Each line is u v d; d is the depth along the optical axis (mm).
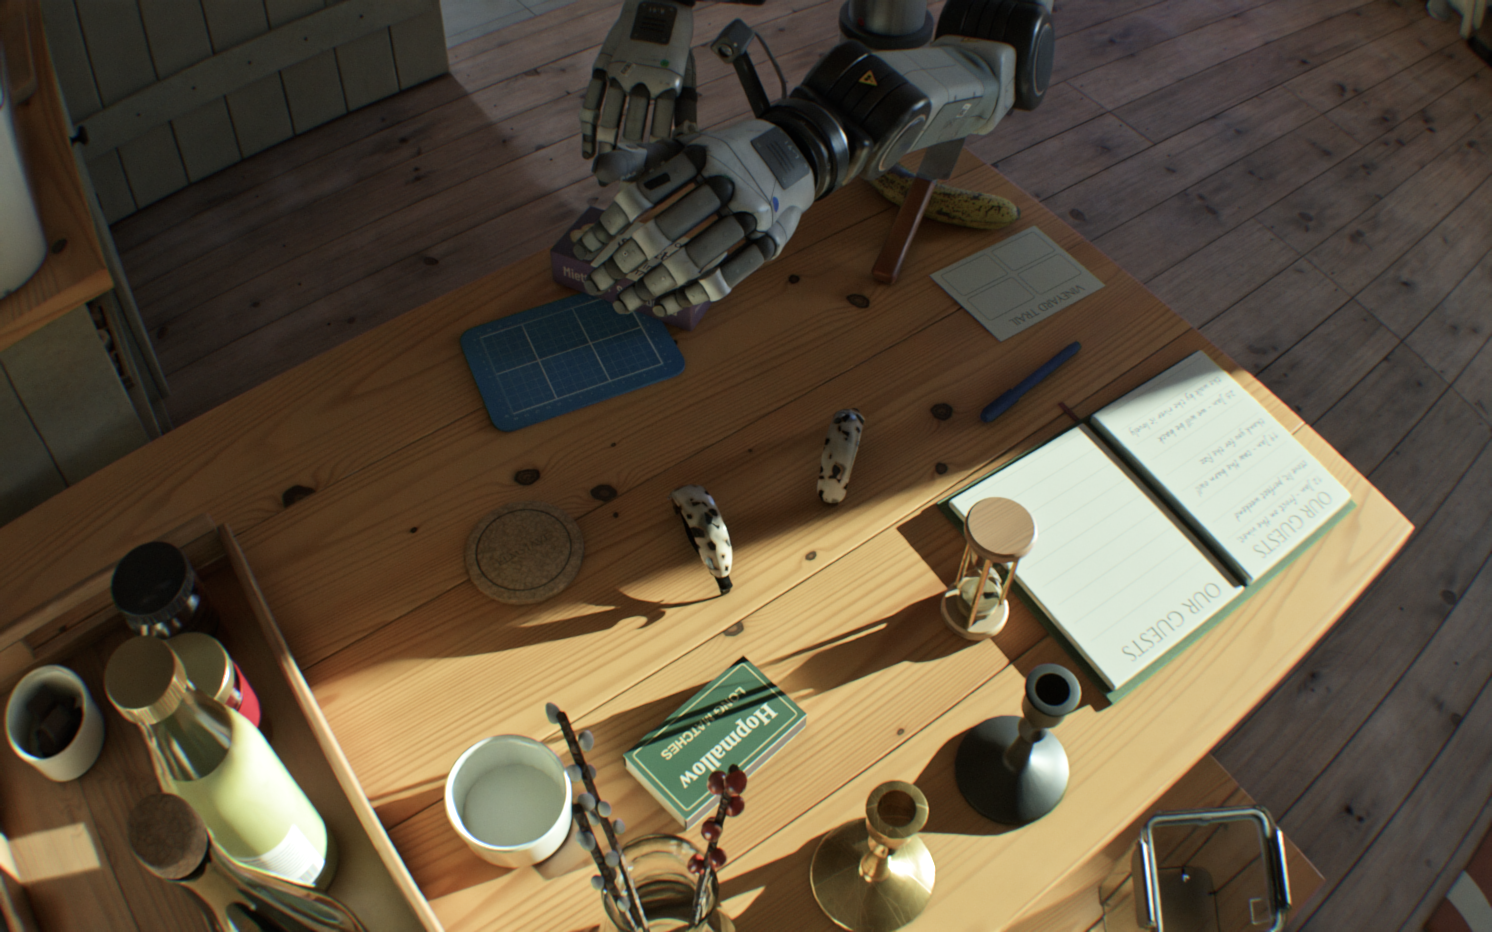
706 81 2650
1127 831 1067
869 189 1203
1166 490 940
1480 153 2681
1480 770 1534
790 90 2629
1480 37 3070
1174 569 893
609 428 993
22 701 761
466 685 836
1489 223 2465
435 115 2567
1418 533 1846
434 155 2468
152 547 775
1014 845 760
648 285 624
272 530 919
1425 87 2877
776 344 1057
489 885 739
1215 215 2388
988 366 1044
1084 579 888
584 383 1021
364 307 2164
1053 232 1167
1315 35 2985
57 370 947
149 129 2234
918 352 1054
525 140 2500
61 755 724
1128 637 854
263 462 964
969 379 1034
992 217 1145
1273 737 1607
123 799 751
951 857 756
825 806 781
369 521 927
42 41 1195
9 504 993
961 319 1082
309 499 940
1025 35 939
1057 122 2582
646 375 1027
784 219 655
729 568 880
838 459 921
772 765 800
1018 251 1144
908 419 1003
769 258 640
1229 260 2292
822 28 2818
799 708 807
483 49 2750
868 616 878
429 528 924
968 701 832
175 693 529
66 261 914
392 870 693
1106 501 936
